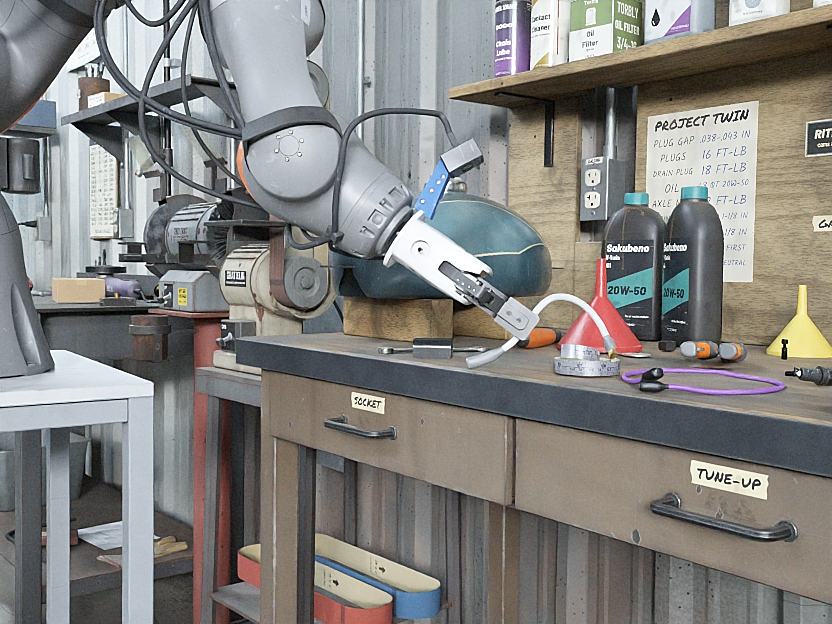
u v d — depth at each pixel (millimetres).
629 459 890
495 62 1668
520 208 1795
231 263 1917
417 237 988
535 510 988
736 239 1435
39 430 2294
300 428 1355
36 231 4032
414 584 1927
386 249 1048
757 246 1409
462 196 1439
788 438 746
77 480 3137
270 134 958
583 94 1662
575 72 1479
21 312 1136
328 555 2164
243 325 1852
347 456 1262
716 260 1321
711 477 820
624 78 1518
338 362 1245
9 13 1120
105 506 3069
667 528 858
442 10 2046
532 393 965
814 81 1335
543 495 979
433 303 1361
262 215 2092
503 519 1769
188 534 2760
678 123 1512
